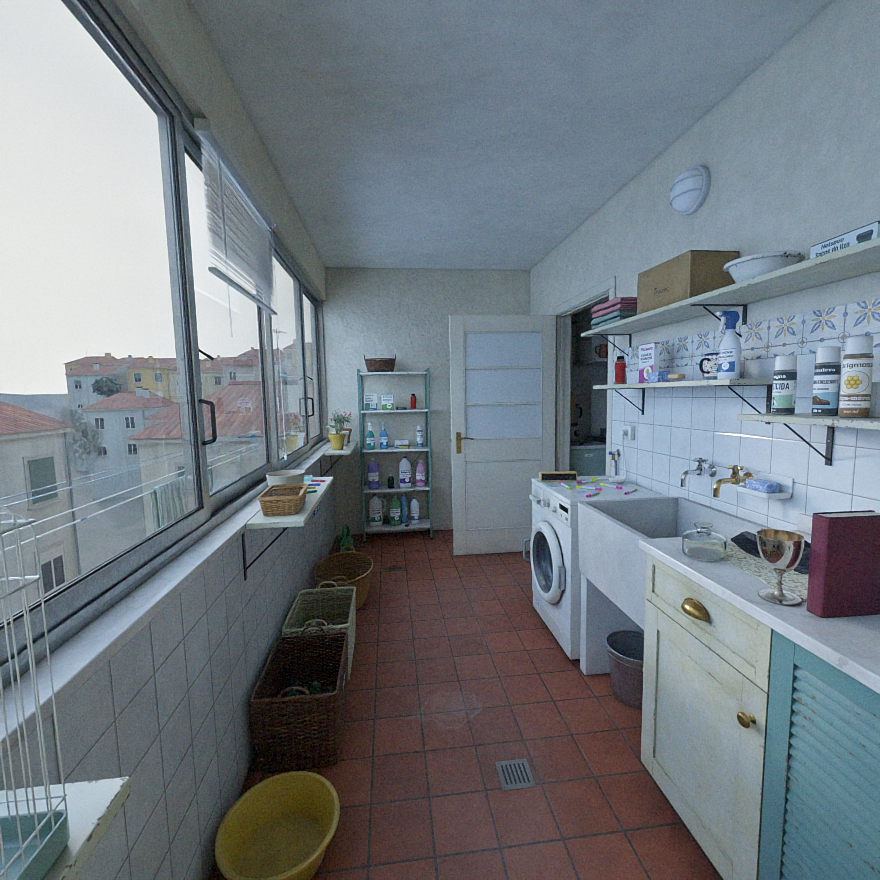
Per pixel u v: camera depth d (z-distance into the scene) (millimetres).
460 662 2289
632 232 2565
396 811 1476
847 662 806
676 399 2199
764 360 1679
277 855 1336
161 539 1163
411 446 4359
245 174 1764
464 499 3744
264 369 2333
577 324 4454
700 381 1669
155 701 1030
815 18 1456
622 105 1886
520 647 2414
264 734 1610
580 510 2086
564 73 1690
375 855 1336
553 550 2335
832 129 1412
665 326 2288
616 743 1743
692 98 1849
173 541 1227
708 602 1202
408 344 4316
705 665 1210
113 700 878
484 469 3746
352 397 4303
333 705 1632
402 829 1414
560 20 1449
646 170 2411
